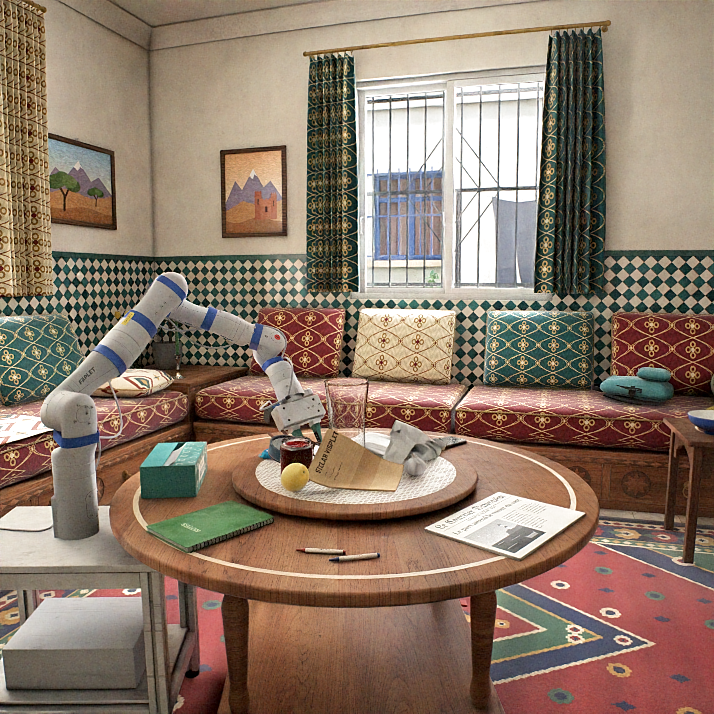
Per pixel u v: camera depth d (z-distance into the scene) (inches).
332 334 147.44
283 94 150.48
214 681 64.15
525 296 140.89
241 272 159.49
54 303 133.00
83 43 137.02
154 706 51.52
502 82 136.79
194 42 155.09
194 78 156.84
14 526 57.36
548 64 130.41
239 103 154.09
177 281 64.00
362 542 46.53
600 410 113.67
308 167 146.98
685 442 89.14
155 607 50.41
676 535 101.21
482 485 59.59
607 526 105.53
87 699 52.10
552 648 69.97
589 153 128.19
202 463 60.96
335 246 147.81
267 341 68.23
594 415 113.06
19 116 111.42
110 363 57.77
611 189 131.77
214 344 164.31
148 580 50.28
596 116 128.35
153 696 51.40
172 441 131.53
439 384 139.67
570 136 128.37
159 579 50.18
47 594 81.82
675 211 128.62
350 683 56.61
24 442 93.62
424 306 146.75
